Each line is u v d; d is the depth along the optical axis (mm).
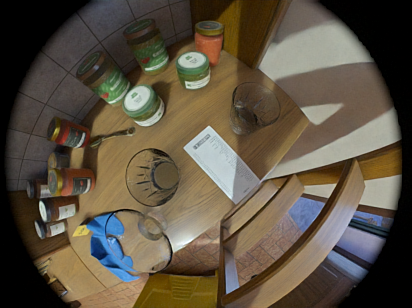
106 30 119
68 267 207
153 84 256
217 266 1045
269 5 85
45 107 127
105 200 234
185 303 566
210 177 237
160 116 233
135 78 260
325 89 180
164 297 607
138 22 132
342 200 119
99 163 241
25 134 102
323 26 73
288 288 107
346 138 201
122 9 96
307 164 430
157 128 246
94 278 208
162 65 235
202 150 241
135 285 1008
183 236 227
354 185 120
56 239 178
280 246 1053
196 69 188
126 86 220
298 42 146
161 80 257
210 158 239
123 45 181
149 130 246
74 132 191
